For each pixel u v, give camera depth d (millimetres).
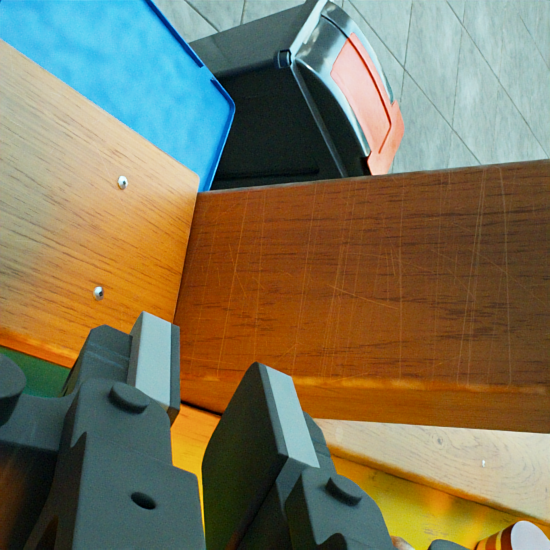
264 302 588
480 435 1126
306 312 568
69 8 1489
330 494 115
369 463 892
